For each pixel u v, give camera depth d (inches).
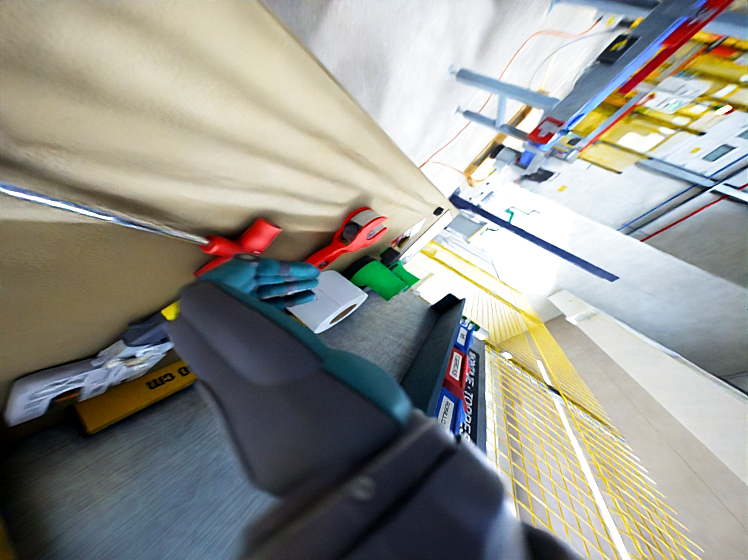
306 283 6.00
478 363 31.99
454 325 26.08
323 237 12.01
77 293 5.71
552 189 323.26
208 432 11.94
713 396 89.29
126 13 3.04
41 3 2.63
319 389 1.97
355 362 2.37
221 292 2.77
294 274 4.80
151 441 10.69
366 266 18.70
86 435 9.06
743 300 199.25
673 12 32.82
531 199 253.01
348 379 2.10
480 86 46.59
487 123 60.29
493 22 45.43
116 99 3.58
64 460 9.12
